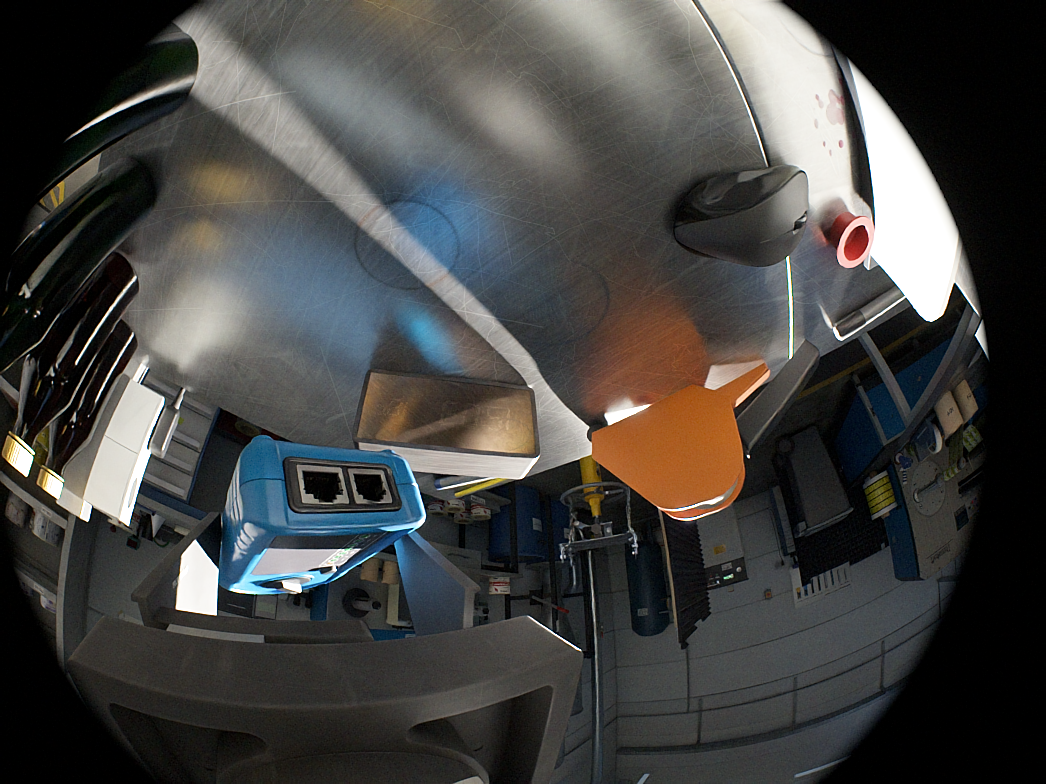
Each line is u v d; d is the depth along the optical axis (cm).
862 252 13.0
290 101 10.3
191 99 7.8
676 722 285.5
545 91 11.3
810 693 179.3
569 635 256.0
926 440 40.9
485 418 28.3
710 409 27.7
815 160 10.3
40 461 52.8
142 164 9.6
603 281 21.3
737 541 321.9
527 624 6.6
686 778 213.8
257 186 14.1
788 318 22.2
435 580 9.8
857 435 158.1
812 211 13.5
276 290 20.9
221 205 14.4
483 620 260.8
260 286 20.3
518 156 14.5
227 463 159.2
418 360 28.0
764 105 8.9
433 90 11.3
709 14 5.4
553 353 27.4
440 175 15.4
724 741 216.2
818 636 218.5
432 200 16.6
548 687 5.4
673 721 289.2
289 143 12.4
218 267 18.2
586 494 159.9
